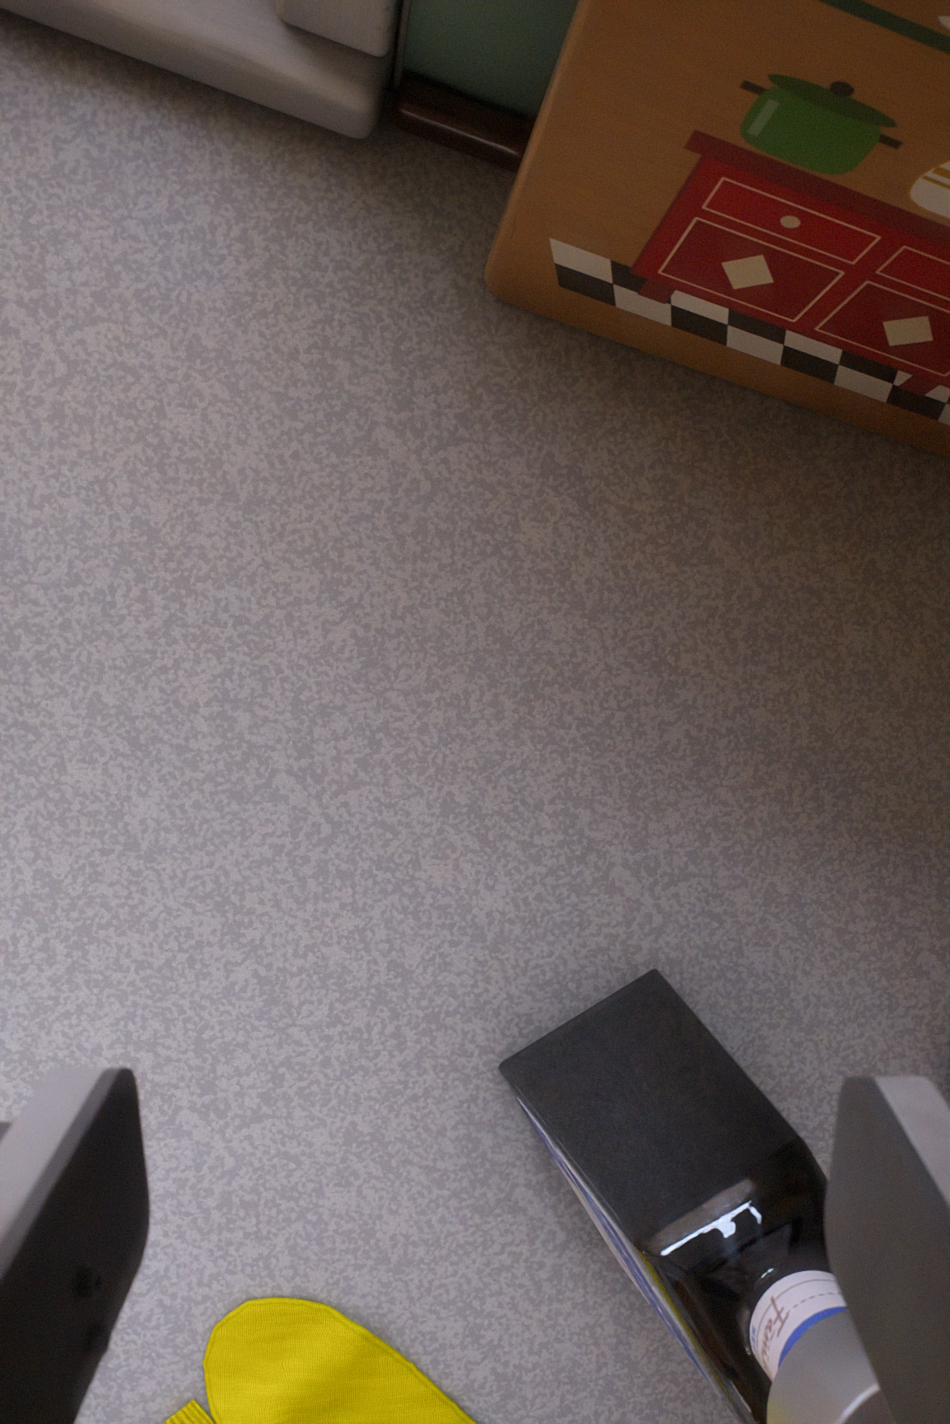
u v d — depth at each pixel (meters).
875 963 0.371
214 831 0.340
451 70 0.313
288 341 0.332
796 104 0.227
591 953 0.359
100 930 0.338
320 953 0.347
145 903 0.339
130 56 0.317
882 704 0.364
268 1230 0.352
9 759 0.331
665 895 0.360
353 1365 0.354
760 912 0.365
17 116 0.317
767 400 0.352
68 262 0.322
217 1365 0.351
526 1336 0.366
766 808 0.362
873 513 0.359
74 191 0.321
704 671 0.356
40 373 0.324
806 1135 0.373
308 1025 0.349
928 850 0.371
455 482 0.341
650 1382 0.373
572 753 0.353
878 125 0.226
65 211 0.321
